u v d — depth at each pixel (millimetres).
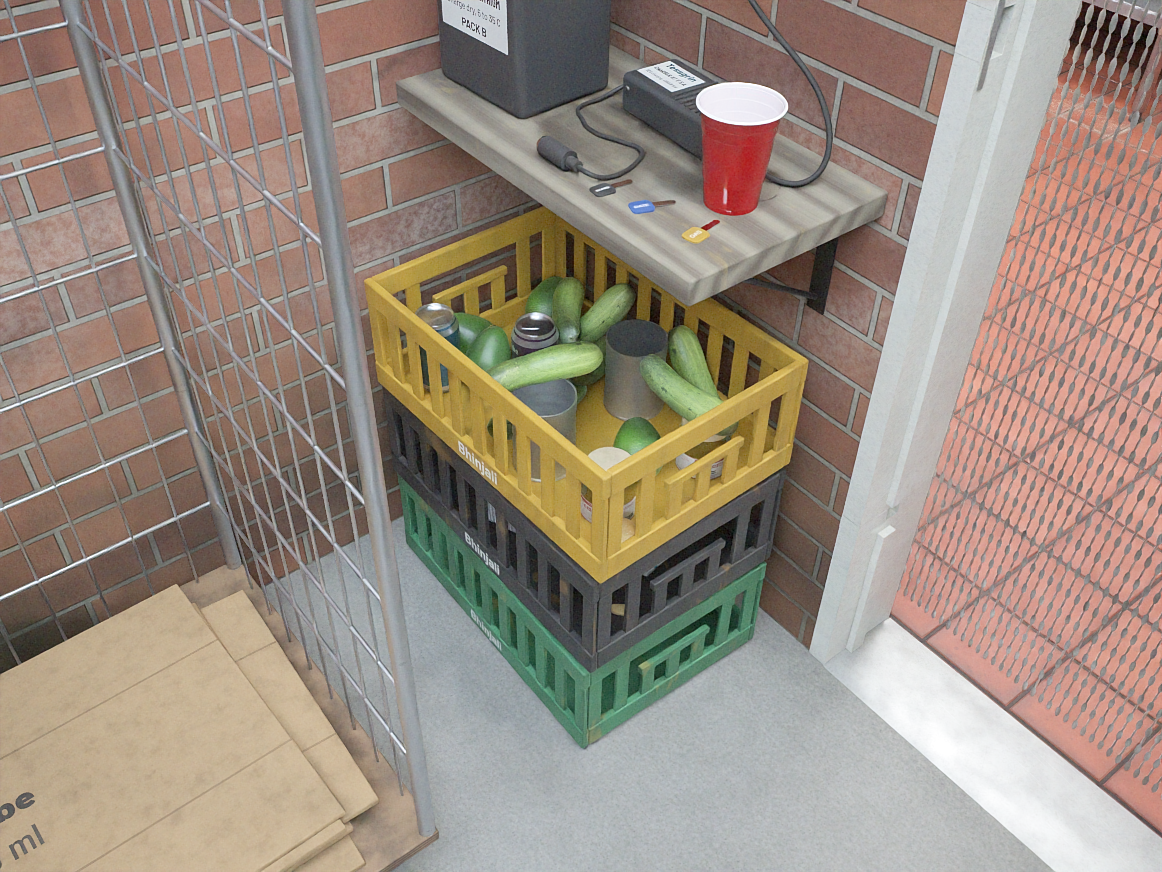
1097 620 1835
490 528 1688
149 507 1618
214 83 894
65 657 1507
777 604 1797
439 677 1731
